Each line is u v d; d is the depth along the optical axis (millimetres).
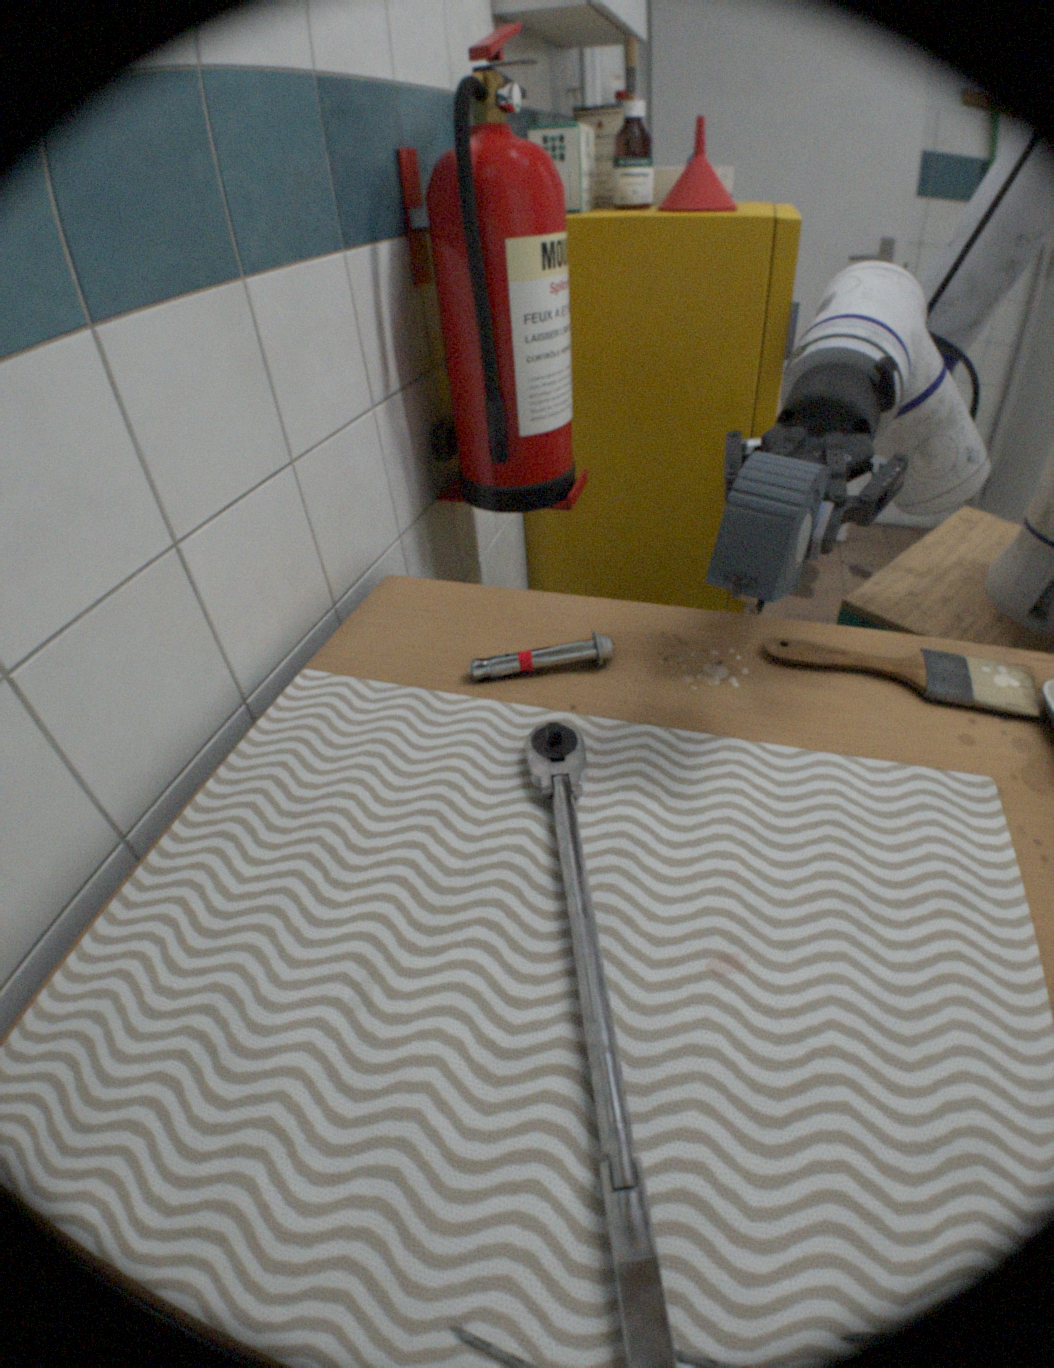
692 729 490
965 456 564
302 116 467
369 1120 295
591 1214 261
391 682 554
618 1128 273
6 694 334
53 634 359
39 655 351
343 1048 323
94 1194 263
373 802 450
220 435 463
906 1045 305
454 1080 309
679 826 421
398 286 661
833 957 345
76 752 385
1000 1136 265
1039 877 371
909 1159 264
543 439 738
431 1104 300
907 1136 272
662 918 371
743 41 1594
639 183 890
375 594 667
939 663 512
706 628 589
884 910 364
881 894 373
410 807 445
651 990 339
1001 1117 271
